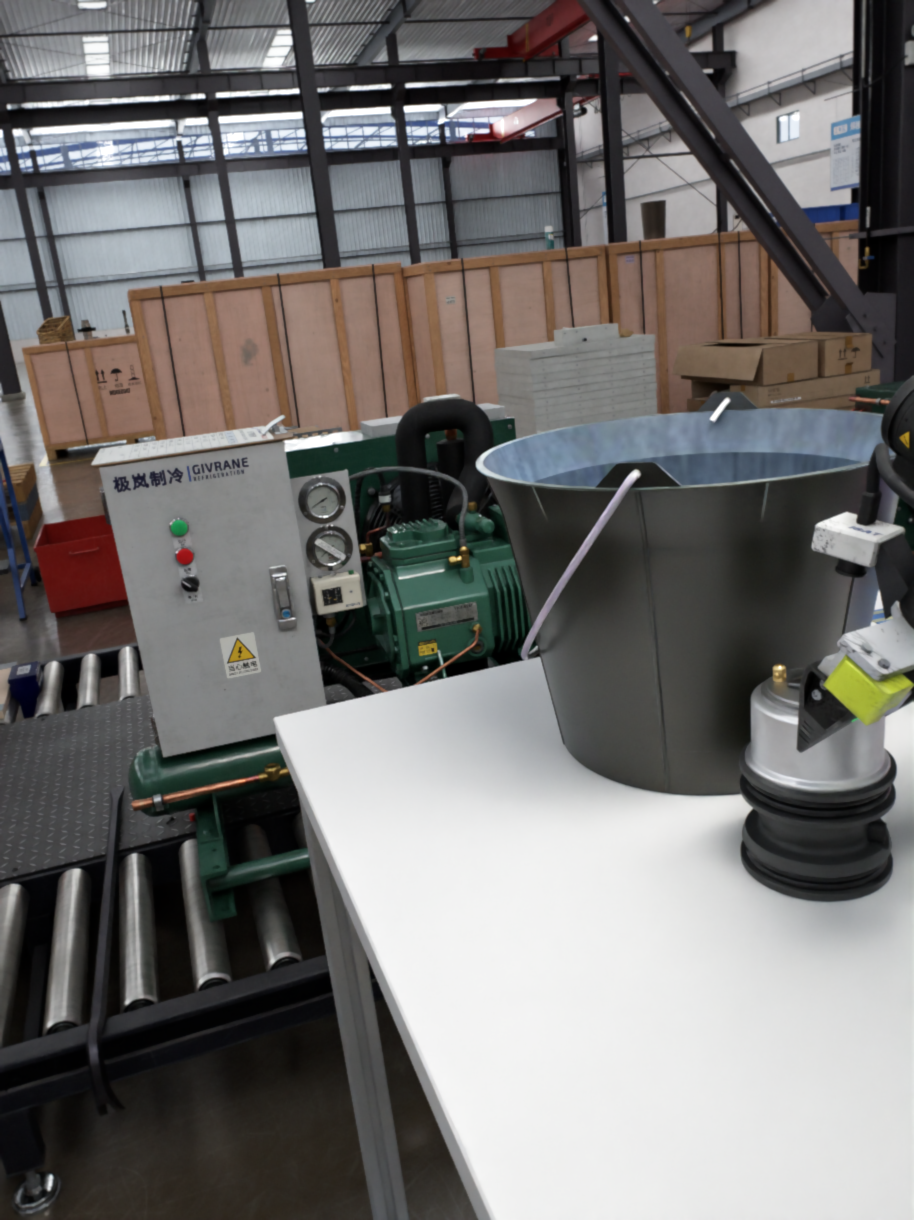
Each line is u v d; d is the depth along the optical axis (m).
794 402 5.821
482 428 1.922
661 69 5.717
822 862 0.573
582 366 5.705
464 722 0.868
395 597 1.750
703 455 0.875
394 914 0.609
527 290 6.835
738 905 0.581
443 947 0.573
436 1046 0.498
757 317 7.458
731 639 0.642
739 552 0.613
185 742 1.747
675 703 0.673
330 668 1.854
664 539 0.617
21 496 6.215
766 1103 0.443
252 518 1.673
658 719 0.684
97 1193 1.474
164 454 1.611
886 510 0.652
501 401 6.159
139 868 1.841
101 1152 1.548
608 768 0.735
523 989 0.532
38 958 1.858
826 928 0.553
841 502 0.611
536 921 0.587
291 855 1.709
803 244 5.955
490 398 6.958
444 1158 1.471
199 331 6.744
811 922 0.559
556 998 0.523
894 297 6.272
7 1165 1.429
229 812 2.011
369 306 7.062
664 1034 0.490
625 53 5.626
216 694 1.739
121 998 1.504
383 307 7.095
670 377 7.359
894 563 0.518
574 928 0.577
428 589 1.773
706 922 0.570
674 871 0.621
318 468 2.238
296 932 2.045
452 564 1.775
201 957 1.563
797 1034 0.480
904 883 0.584
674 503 0.599
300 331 6.956
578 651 0.700
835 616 0.656
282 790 2.078
